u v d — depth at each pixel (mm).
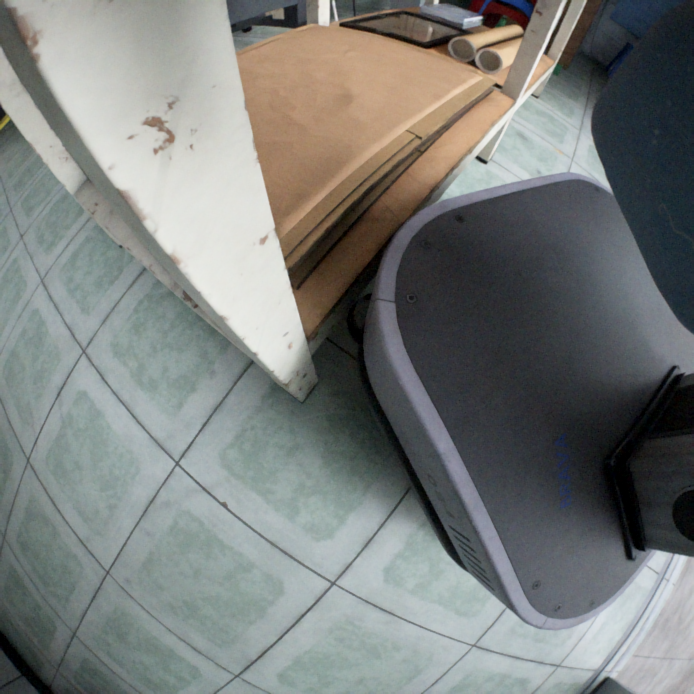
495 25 820
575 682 285
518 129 678
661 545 135
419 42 454
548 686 294
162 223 67
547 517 184
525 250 242
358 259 296
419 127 316
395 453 344
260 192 94
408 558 401
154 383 453
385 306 222
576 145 699
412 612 374
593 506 185
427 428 201
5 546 313
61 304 482
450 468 194
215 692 296
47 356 451
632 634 310
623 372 217
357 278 294
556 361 216
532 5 491
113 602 334
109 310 482
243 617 359
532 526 182
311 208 272
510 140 655
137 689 262
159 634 328
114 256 513
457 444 198
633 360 221
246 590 374
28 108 159
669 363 223
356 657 345
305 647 348
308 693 314
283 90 332
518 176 612
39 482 381
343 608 374
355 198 283
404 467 337
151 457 422
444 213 246
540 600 164
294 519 412
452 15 519
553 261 241
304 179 282
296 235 264
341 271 292
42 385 435
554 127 713
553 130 705
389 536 410
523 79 367
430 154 344
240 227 98
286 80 342
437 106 334
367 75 351
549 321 225
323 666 337
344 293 287
